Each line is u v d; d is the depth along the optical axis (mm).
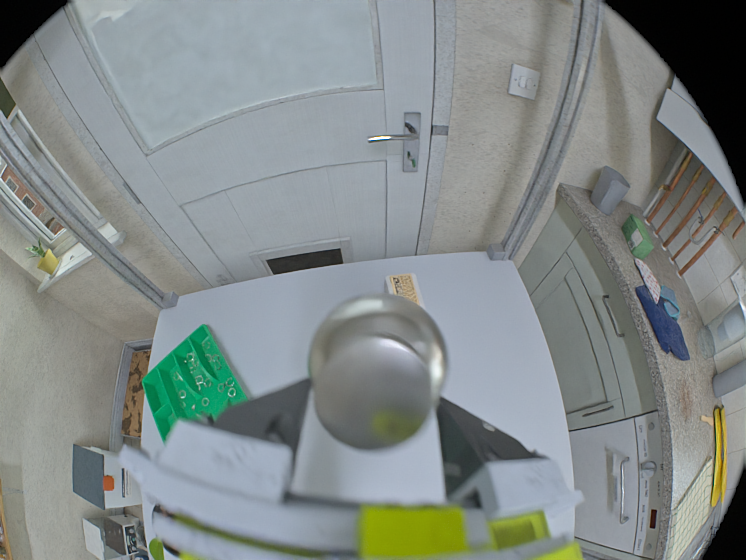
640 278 359
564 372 725
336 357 82
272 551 55
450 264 637
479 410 482
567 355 706
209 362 611
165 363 597
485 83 326
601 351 520
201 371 607
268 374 581
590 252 517
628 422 378
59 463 746
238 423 88
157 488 55
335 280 661
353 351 81
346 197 695
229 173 567
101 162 404
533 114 360
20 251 562
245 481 65
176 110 379
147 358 1430
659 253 373
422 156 550
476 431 105
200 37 221
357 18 757
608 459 433
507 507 62
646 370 329
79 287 862
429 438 477
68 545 547
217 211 692
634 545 190
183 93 338
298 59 321
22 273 624
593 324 553
